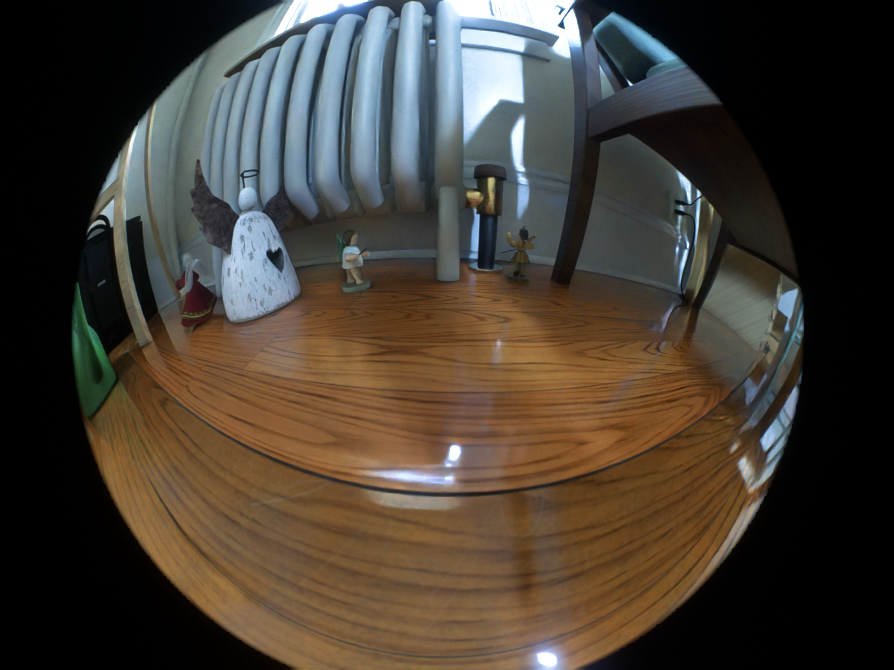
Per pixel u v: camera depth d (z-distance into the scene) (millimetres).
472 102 289
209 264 473
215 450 58
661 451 57
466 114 311
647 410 84
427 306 221
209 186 186
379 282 303
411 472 73
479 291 265
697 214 283
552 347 153
